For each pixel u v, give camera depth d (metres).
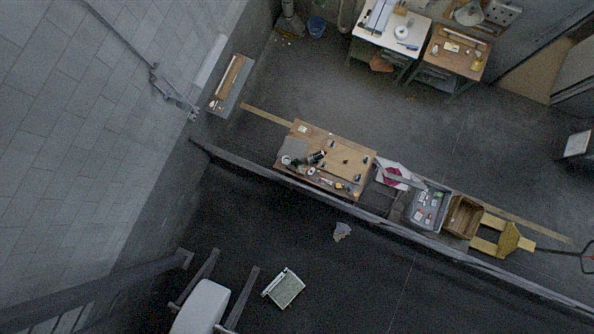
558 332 4.270
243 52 4.278
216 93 3.863
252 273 4.308
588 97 4.297
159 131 3.067
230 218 4.569
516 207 4.558
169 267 3.925
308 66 4.956
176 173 3.812
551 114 4.788
